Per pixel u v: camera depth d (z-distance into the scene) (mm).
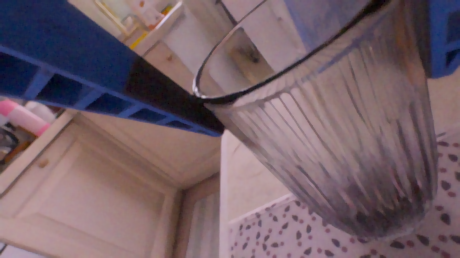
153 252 1184
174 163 1443
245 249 200
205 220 1355
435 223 135
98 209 1057
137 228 1173
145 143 1333
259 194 232
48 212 891
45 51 59
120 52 75
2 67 77
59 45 62
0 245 739
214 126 102
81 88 85
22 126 1009
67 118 1124
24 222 821
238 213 233
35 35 58
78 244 923
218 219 1296
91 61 67
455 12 50
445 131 163
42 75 64
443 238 129
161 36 944
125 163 1312
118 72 73
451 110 171
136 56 79
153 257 1166
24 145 1004
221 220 259
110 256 1001
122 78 74
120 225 1106
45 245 833
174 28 1145
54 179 970
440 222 134
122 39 1507
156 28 927
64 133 1100
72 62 63
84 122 1217
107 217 1073
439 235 131
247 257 194
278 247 183
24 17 57
